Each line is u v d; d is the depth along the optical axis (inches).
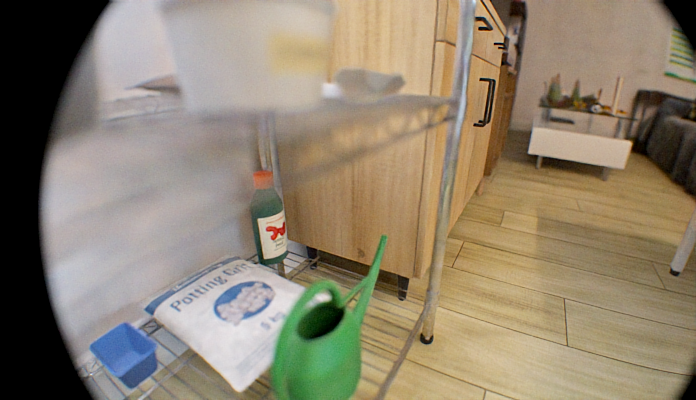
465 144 33.50
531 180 72.08
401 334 27.31
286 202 31.33
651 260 39.99
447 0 18.44
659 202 62.90
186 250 23.23
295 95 8.56
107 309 18.03
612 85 123.59
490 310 30.58
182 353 23.65
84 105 4.65
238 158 26.14
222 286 20.39
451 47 20.97
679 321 28.35
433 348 25.97
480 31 29.00
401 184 24.72
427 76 20.75
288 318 12.26
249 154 27.16
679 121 86.22
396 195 25.30
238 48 7.17
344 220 28.80
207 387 21.12
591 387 22.12
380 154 24.55
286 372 13.61
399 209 25.68
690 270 37.46
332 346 13.92
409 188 24.54
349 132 25.06
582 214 54.39
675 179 77.98
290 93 8.41
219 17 6.70
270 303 19.46
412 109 11.57
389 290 32.90
